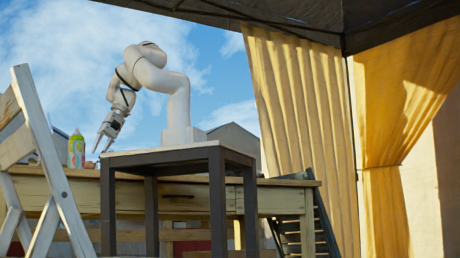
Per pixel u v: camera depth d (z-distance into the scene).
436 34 3.398
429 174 4.124
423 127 3.447
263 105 3.370
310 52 3.725
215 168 1.537
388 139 3.715
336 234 3.580
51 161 0.933
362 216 4.681
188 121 1.767
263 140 3.358
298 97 3.584
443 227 3.957
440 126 4.067
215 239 1.502
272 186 2.407
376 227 3.706
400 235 3.537
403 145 3.558
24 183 1.768
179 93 1.770
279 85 3.508
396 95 3.648
